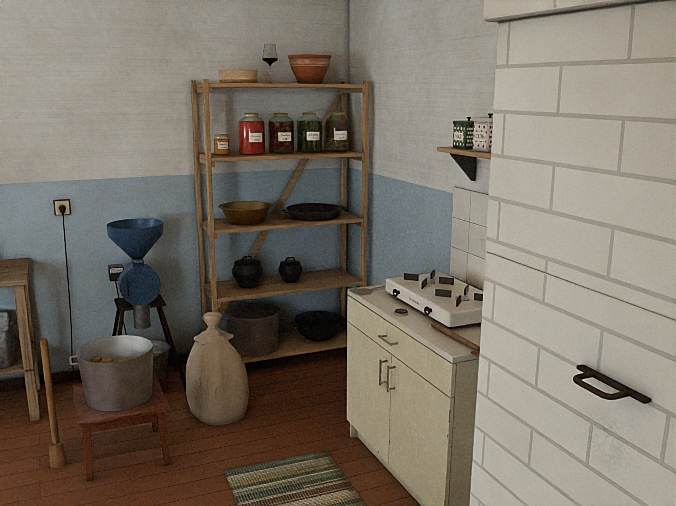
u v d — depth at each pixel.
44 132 3.588
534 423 1.114
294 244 4.341
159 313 3.864
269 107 4.070
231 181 4.077
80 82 3.606
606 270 0.935
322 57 3.797
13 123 3.515
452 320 2.560
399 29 3.582
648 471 0.894
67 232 3.753
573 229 0.988
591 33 0.917
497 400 1.207
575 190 0.977
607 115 0.906
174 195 3.955
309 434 3.333
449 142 3.242
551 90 1.003
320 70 3.834
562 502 1.064
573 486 1.037
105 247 3.858
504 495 1.212
